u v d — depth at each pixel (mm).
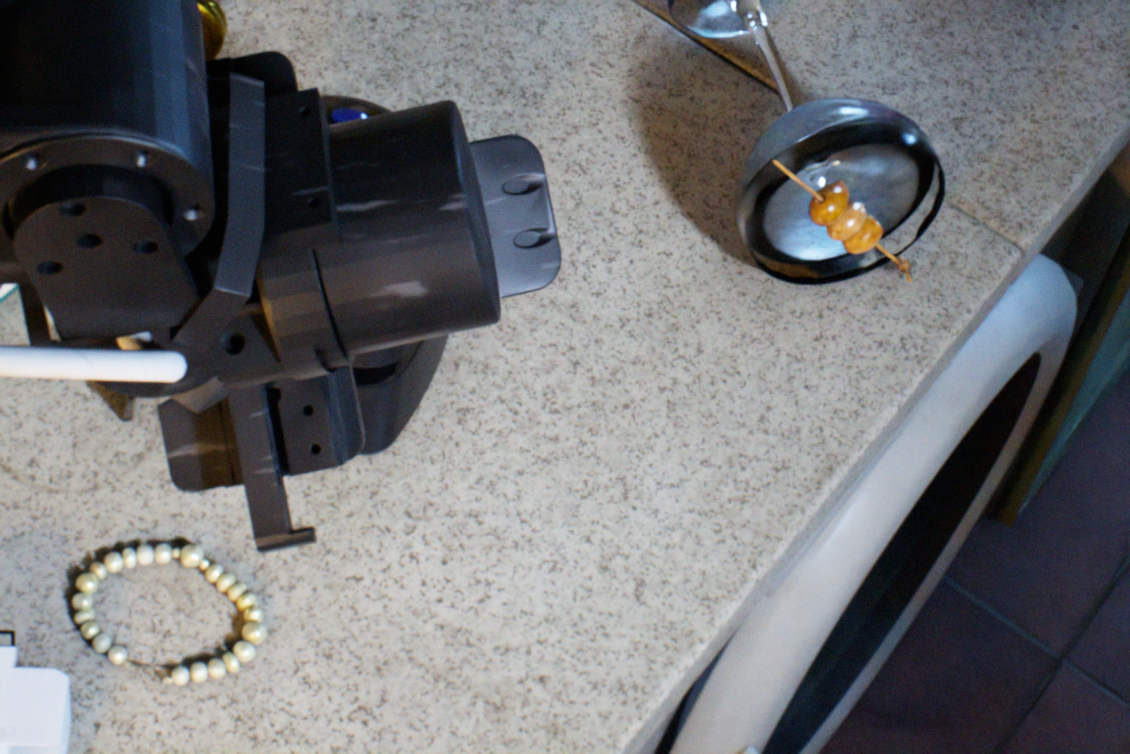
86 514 1032
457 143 659
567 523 1067
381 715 995
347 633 1016
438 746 990
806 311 1163
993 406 1713
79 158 588
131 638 999
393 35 1233
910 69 1276
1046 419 1939
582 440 1096
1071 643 2104
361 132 666
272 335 654
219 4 1228
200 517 1040
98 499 1037
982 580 2130
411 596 1032
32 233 594
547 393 1109
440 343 1101
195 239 620
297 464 770
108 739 969
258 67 791
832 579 1402
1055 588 2137
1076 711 2062
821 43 1278
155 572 1020
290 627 1013
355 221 649
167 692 986
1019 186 1236
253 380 666
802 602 1400
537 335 1129
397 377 1064
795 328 1155
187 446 783
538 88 1226
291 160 650
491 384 1107
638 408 1112
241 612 1014
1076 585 2142
